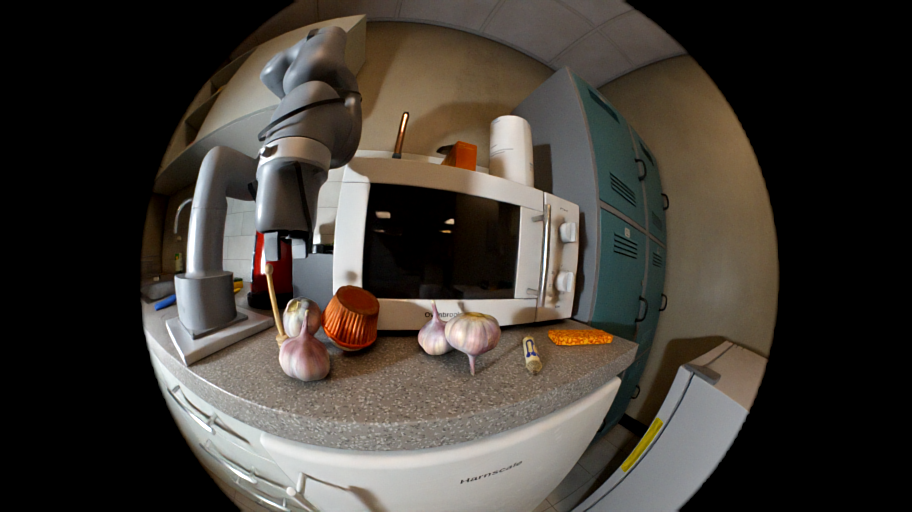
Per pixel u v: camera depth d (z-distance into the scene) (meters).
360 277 0.250
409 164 0.254
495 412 0.144
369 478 0.111
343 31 0.084
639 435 0.603
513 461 0.169
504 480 0.175
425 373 0.195
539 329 0.357
